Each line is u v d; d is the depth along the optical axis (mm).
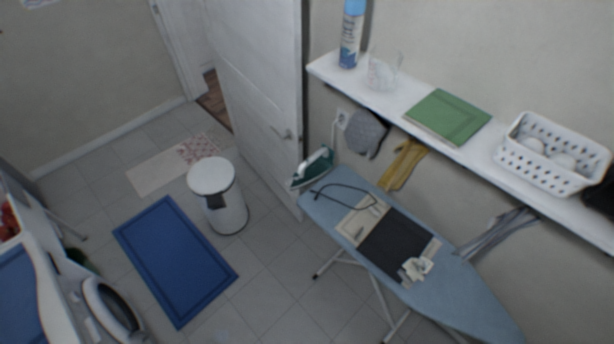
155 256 2177
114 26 2351
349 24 902
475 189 1086
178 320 1917
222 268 2118
